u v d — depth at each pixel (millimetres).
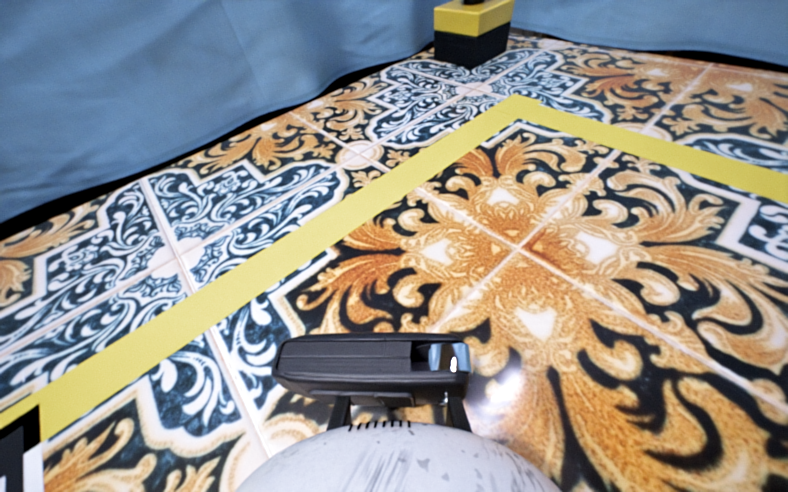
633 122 235
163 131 271
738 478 97
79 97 227
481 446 52
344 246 185
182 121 276
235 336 153
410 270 167
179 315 165
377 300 157
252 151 277
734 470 98
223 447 121
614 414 112
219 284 177
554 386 121
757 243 152
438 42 355
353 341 106
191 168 270
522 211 187
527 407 117
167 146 279
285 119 314
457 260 168
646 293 142
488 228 181
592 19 335
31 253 217
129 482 116
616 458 104
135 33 227
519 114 263
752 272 143
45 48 203
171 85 257
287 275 175
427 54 392
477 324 142
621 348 127
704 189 181
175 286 180
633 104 253
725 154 199
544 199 191
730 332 126
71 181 260
